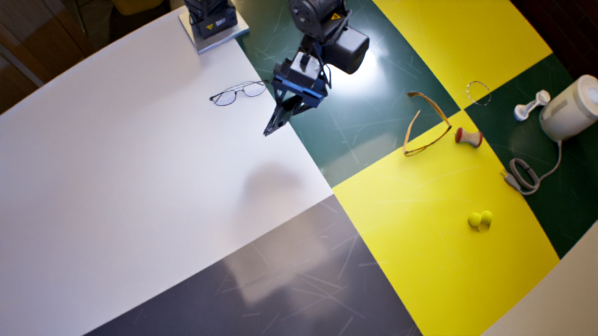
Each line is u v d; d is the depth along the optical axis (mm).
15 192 771
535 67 922
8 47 1153
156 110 844
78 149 809
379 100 867
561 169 833
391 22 939
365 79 883
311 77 536
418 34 931
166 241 756
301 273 747
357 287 741
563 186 819
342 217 783
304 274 746
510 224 788
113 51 892
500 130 857
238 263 748
